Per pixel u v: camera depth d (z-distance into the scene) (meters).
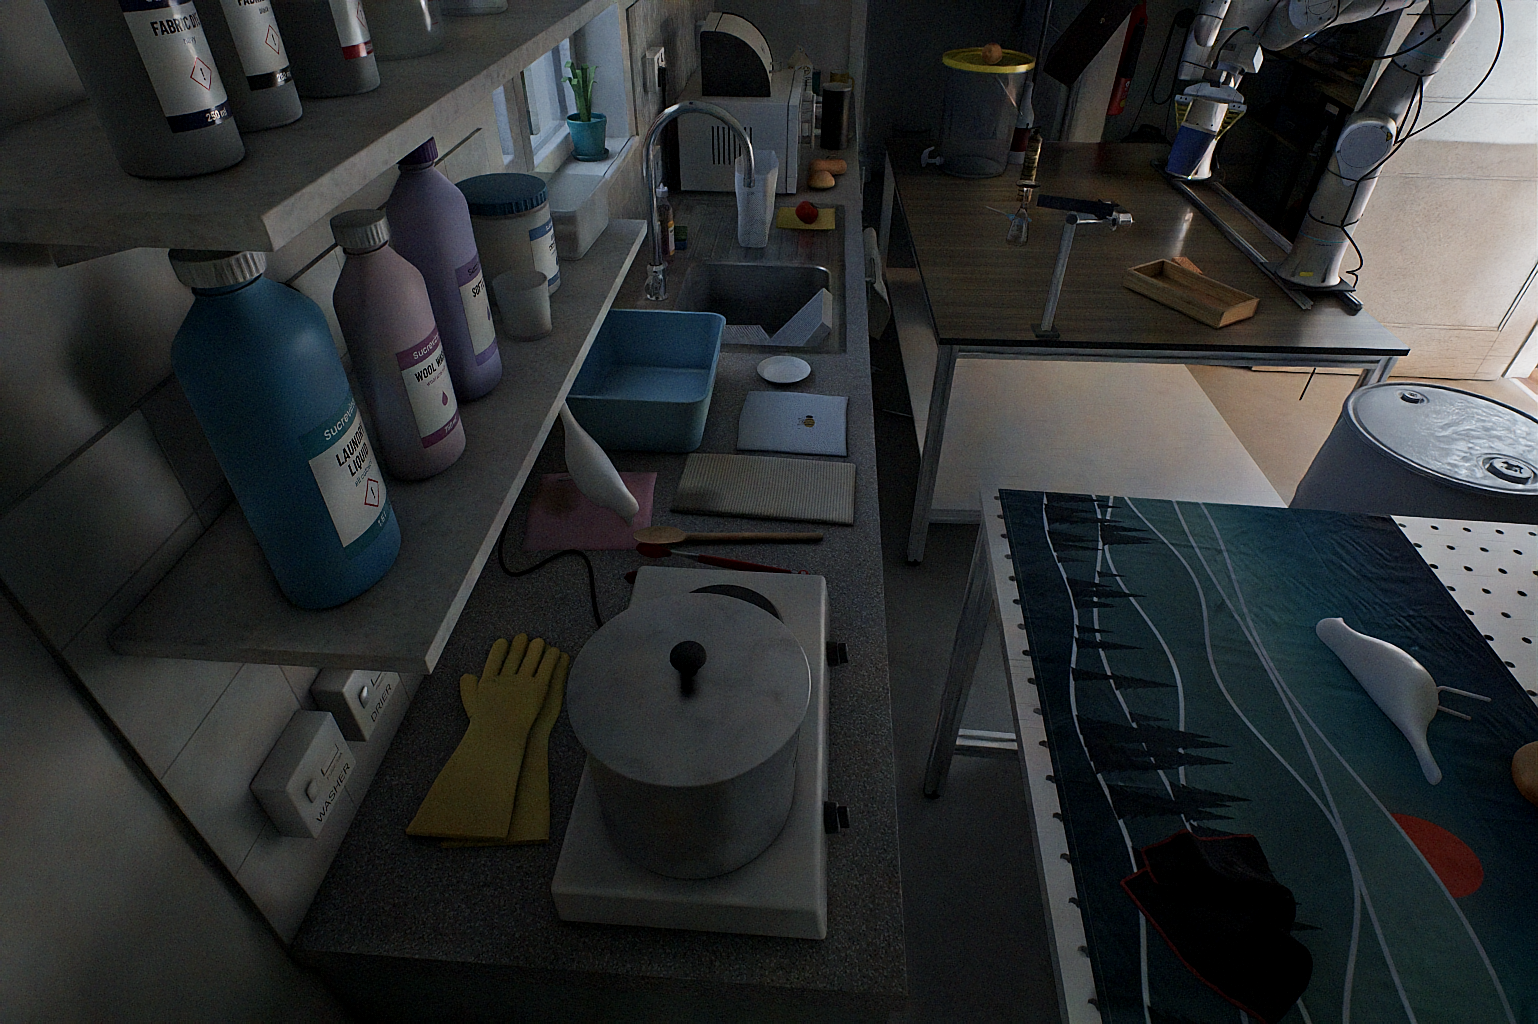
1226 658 1.161
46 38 0.532
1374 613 1.231
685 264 2.151
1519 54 2.799
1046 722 1.073
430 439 0.719
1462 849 0.943
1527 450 1.845
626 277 2.090
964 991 1.641
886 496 2.874
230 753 0.728
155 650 0.594
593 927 0.846
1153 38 5.039
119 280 0.597
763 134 2.451
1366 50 4.499
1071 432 2.777
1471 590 1.273
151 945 0.658
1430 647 1.180
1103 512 1.410
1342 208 2.182
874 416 3.270
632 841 0.782
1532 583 1.286
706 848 0.763
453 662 1.114
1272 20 1.980
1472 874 0.920
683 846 0.758
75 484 0.560
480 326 0.812
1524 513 1.757
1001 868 1.838
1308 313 2.226
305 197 0.419
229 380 0.492
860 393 1.664
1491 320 3.375
